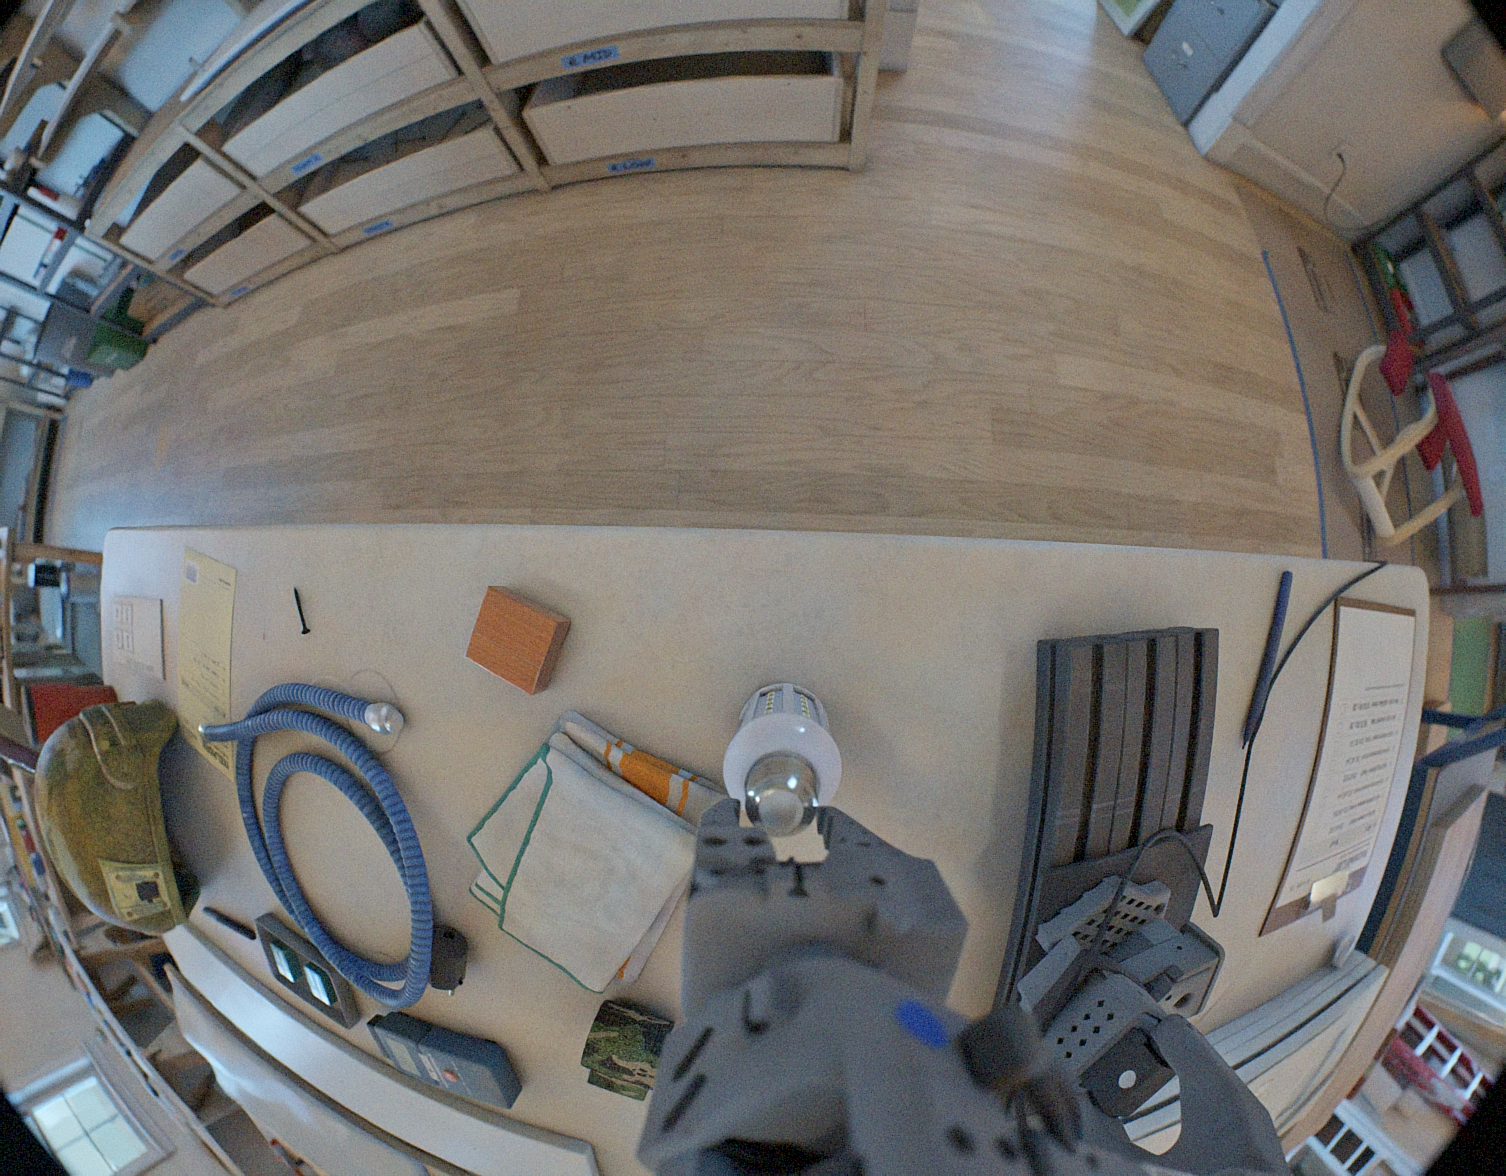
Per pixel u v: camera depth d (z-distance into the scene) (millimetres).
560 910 267
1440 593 725
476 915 288
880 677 280
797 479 1058
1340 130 505
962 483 1030
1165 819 219
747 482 1065
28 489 1361
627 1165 260
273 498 1183
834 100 868
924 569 283
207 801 319
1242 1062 165
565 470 1099
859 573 285
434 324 1164
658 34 683
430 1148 254
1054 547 278
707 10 630
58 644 1228
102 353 1129
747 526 1059
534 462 1107
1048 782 251
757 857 110
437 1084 247
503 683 297
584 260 1137
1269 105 636
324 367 1197
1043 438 1021
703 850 111
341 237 1159
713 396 1084
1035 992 172
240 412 1233
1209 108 868
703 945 93
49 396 1410
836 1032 57
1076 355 1026
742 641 288
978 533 1021
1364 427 900
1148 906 196
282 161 749
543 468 1104
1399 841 247
